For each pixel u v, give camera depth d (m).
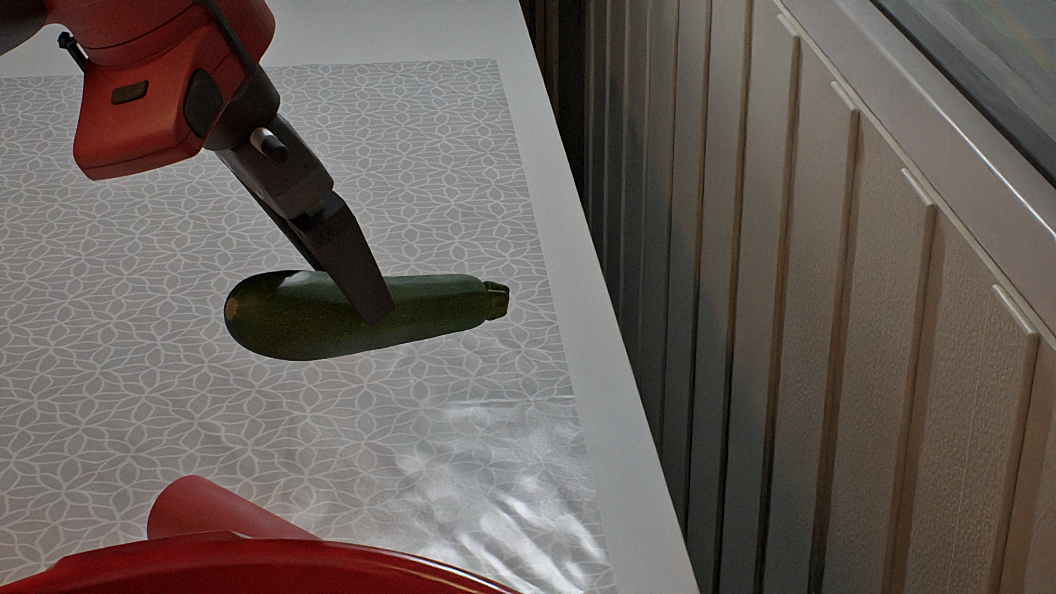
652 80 1.958
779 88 1.317
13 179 1.476
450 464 1.049
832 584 1.255
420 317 0.936
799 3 1.278
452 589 0.710
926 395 1.010
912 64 1.049
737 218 1.517
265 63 1.763
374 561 0.726
